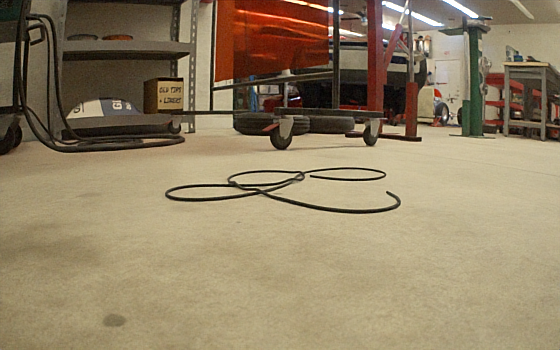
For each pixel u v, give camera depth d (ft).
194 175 2.209
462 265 0.877
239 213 1.385
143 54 7.255
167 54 7.568
